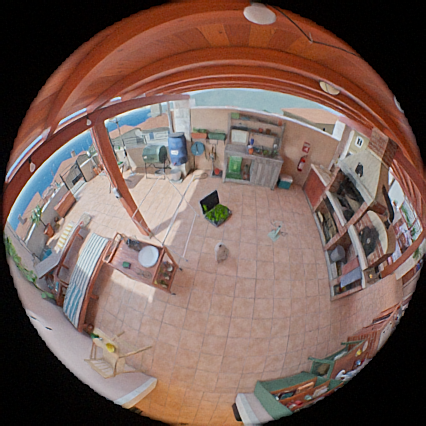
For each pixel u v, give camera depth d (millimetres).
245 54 374
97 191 3310
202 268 1988
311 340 1008
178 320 1421
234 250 2209
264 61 388
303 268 1920
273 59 357
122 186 1425
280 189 3377
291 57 296
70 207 2807
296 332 1188
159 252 1353
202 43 295
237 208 2858
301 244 2251
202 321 1437
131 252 1319
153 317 1399
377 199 898
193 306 1582
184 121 2823
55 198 2198
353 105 541
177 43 253
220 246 1840
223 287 1790
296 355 890
